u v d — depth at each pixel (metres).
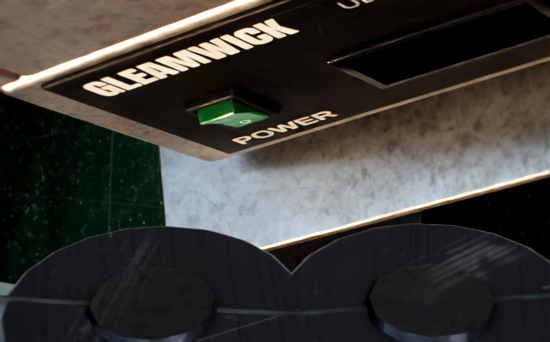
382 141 0.416
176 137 0.405
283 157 0.432
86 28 0.330
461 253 0.093
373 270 0.092
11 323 0.088
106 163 0.622
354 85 0.378
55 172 0.636
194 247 0.094
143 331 0.086
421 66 0.366
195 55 0.347
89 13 0.322
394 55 0.357
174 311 0.088
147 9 0.323
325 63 0.361
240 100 0.373
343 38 0.347
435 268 0.091
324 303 0.089
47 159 0.639
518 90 0.397
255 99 0.378
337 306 0.089
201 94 0.372
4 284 0.096
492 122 0.399
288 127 0.402
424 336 0.085
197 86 0.367
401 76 0.371
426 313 0.087
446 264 0.092
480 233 0.095
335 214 0.420
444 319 0.087
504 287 0.090
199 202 0.445
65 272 0.092
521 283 0.090
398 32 0.347
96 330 0.087
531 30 0.351
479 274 0.091
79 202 0.626
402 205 0.409
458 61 0.365
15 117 0.653
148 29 0.334
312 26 0.339
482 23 0.344
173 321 0.087
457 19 0.342
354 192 0.418
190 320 0.087
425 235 0.095
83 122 0.632
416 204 0.407
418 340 0.086
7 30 0.326
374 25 0.342
